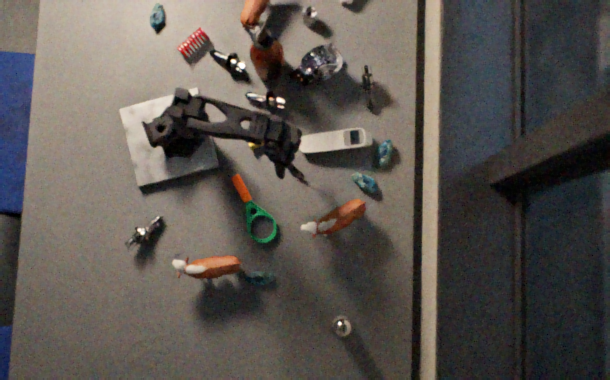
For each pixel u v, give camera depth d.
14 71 1.593
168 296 1.237
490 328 0.931
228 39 1.289
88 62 1.295
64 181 1.270
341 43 1.279
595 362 0.920
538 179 0.848
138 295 1.239
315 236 1.239
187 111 1.008
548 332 0.927
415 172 1.369
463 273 0.941
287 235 1.241
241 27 1.291
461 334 0.931
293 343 1.218
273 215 1.246
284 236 1.241
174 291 1.237
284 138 1.056
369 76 1.229
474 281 0.939
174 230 1.251
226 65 1.260
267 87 1.275
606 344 1.908
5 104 1.584
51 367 1.230
